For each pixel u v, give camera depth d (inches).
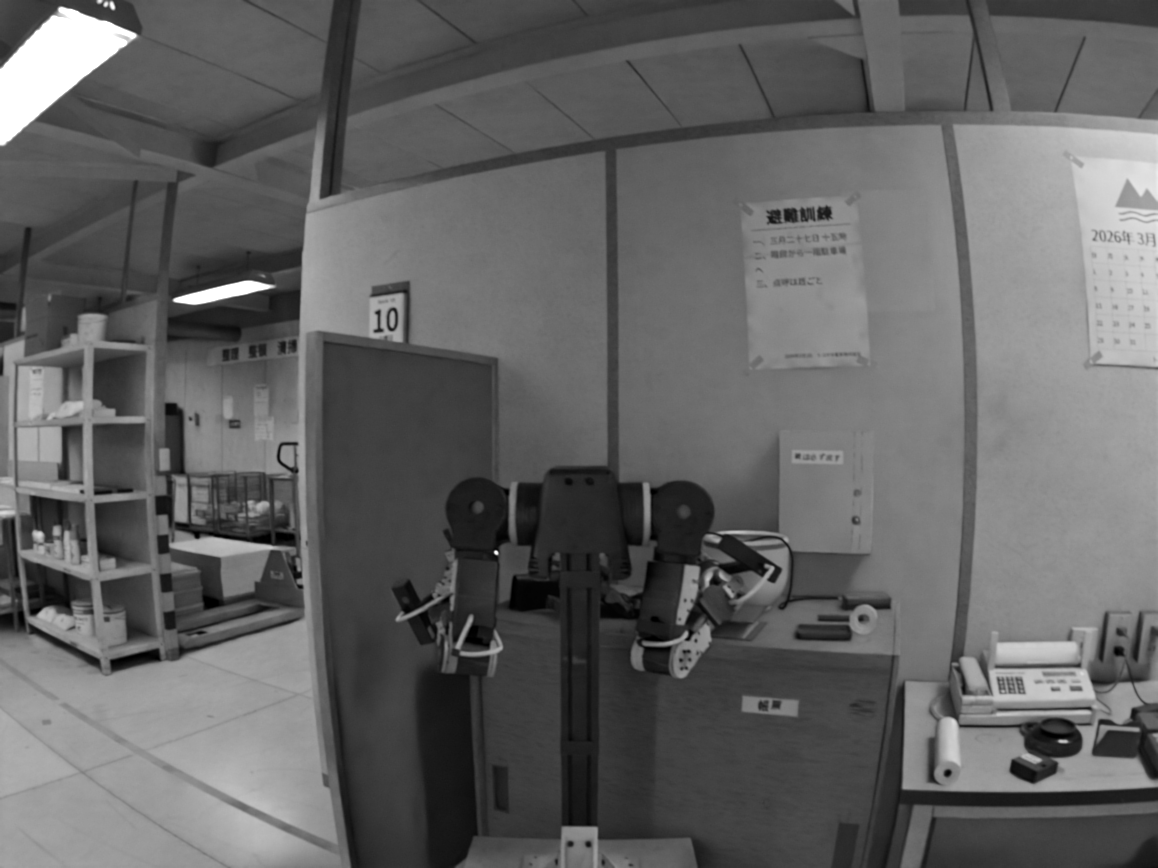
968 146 58.61
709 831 53.95
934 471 61.99
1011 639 58.83
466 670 41.51
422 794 66.69
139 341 145.33
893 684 47.67
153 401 142.83
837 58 113.38
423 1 98.22
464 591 42.03
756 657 51.99
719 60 119.25
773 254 67.47
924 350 61.96
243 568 198.82
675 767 55.09
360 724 58.96
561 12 103.83
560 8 102.52
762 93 132.50
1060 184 54.89
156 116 125.92
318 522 54.90
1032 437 57.81
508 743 62.39
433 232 83.75
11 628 150.83
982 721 49.67
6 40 80.35
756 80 126.85
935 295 61.21
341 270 89.95
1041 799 37.60
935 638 62.09
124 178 133.57
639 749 57.19
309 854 76.48
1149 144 50.00
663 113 145.45
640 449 74.04
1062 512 56.65
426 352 67.65
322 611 55.11
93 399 155.63
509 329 79.82
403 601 49.73
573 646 43.89
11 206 158.73
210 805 84.82
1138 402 52.89
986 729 49.28
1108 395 54.28
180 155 137.50
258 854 74.61
